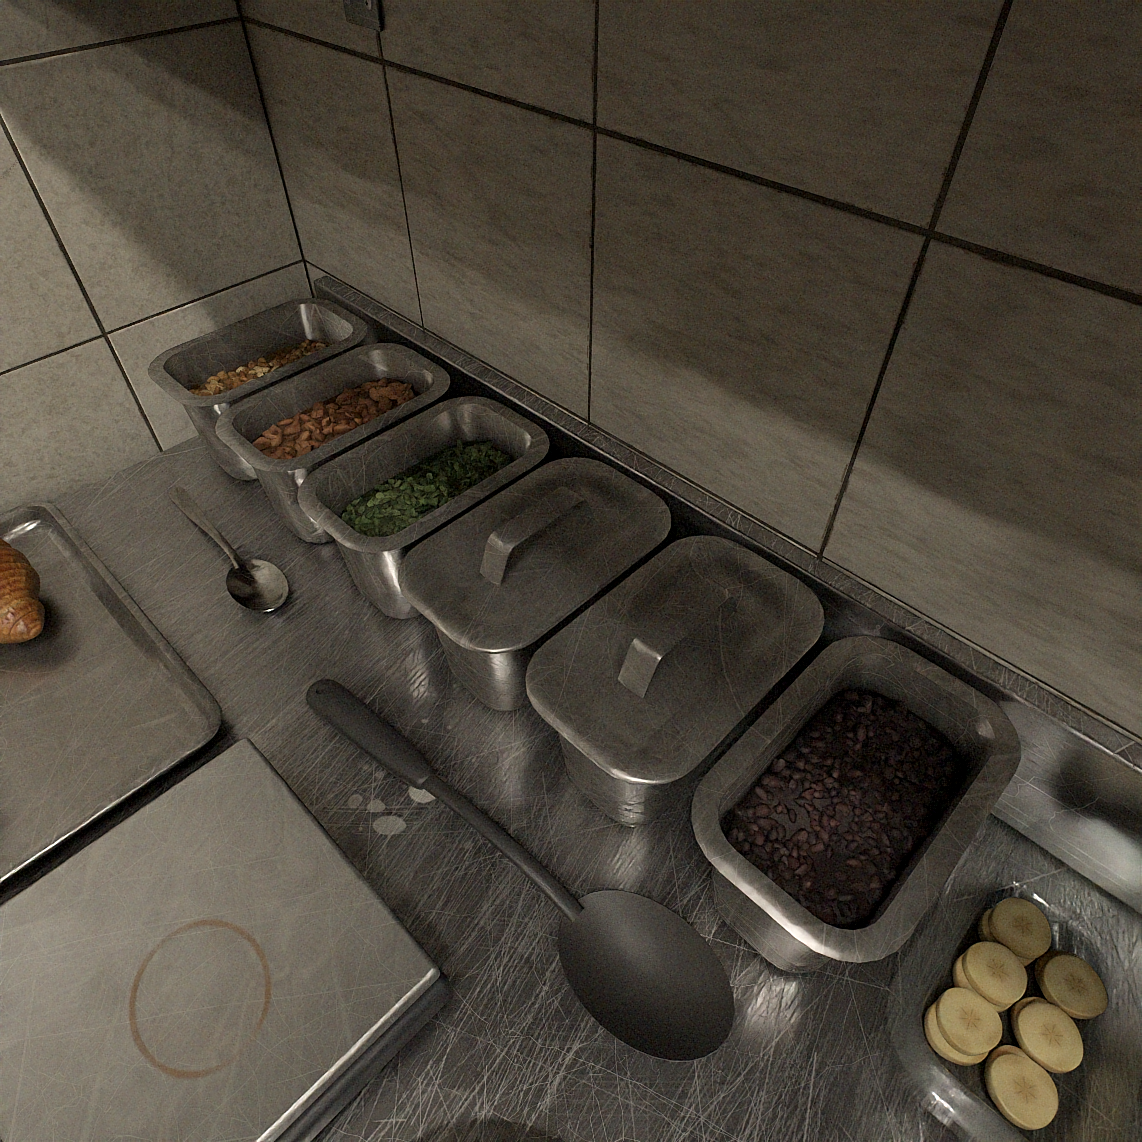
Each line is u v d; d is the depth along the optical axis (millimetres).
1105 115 271
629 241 455
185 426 766
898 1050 382
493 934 421
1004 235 313
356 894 389
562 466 538
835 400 411
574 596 454
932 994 399
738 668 419
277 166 701
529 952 414
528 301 551
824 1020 391
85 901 387
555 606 449
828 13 316
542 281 529
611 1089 372
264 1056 341
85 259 629
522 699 504
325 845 407
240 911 384
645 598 454
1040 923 406
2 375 629
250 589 594
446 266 600
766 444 462
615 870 445
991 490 375
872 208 345
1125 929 421
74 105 572
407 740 485
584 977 396
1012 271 318
